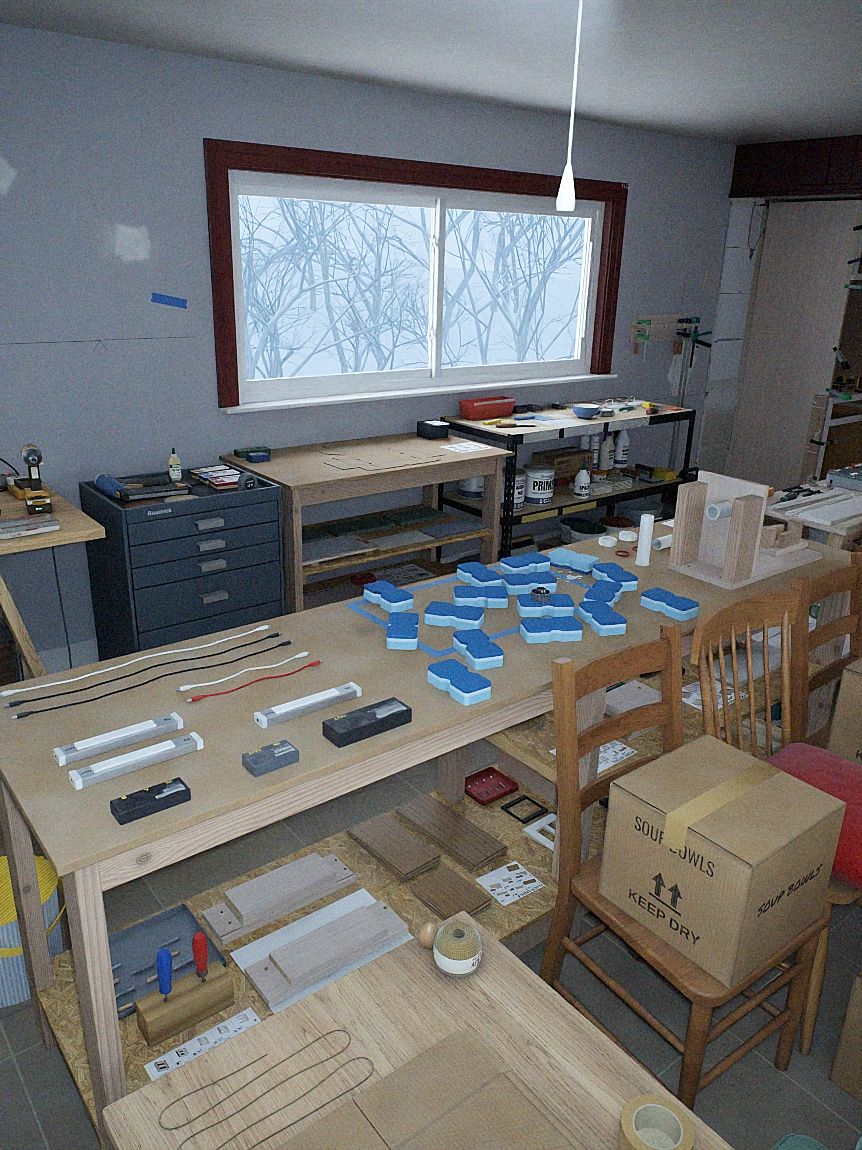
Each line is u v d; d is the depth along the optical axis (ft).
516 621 7.221
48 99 10.126
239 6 8.709
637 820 5.661
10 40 9.736
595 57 10.475
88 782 4.850
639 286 17.306
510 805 8.587
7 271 10.372
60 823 4.543
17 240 10.344
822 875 5.733
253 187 12.254
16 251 10.370
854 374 20.767
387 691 6.007
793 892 5.503
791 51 9.907
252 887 7.157
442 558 16.050
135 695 5.858
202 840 4.874
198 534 10.173
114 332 11.334
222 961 6.621
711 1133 4.521
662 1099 4.522
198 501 10.025
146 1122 4.495
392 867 7.625
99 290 11.072
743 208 18.628
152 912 7.877
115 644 10.636
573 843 6.160
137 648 10.081
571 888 6.229
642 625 7.212
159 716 5.604
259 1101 4.623
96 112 10.472
